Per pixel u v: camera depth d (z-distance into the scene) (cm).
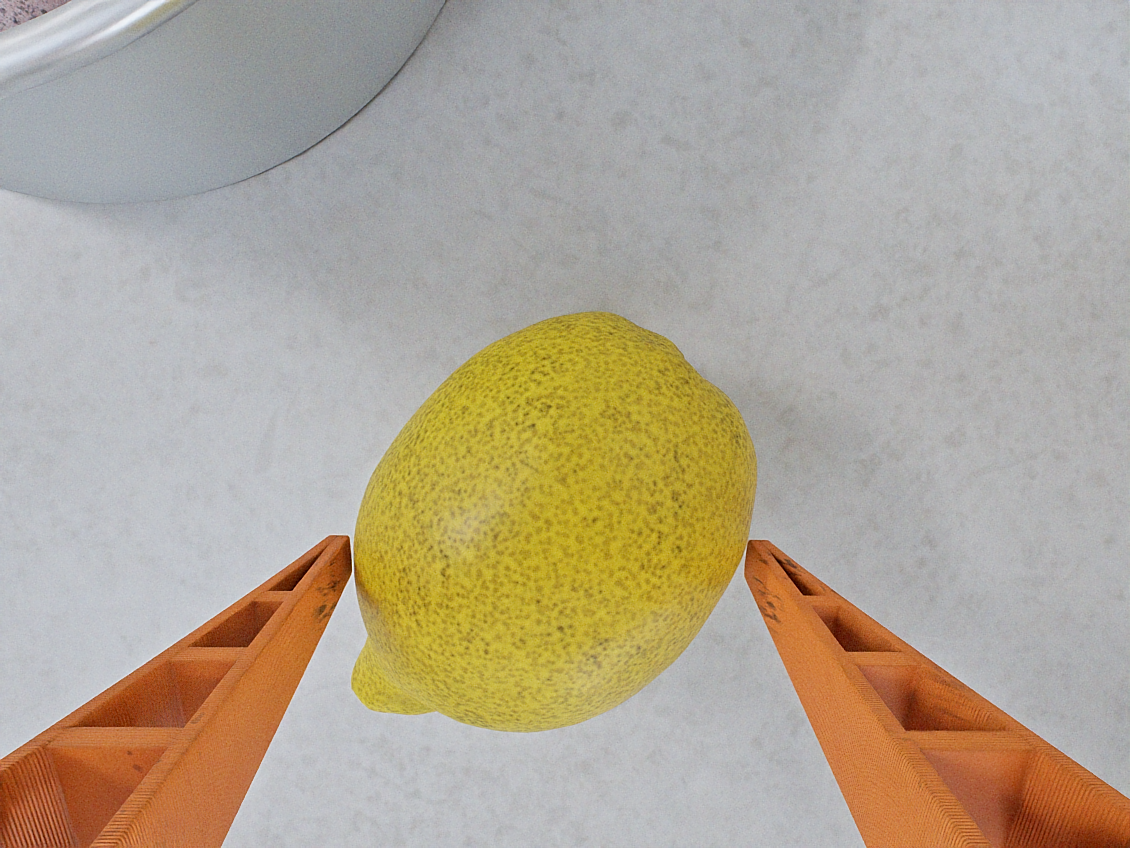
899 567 17.2
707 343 16.8
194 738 7.2
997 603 17.3
